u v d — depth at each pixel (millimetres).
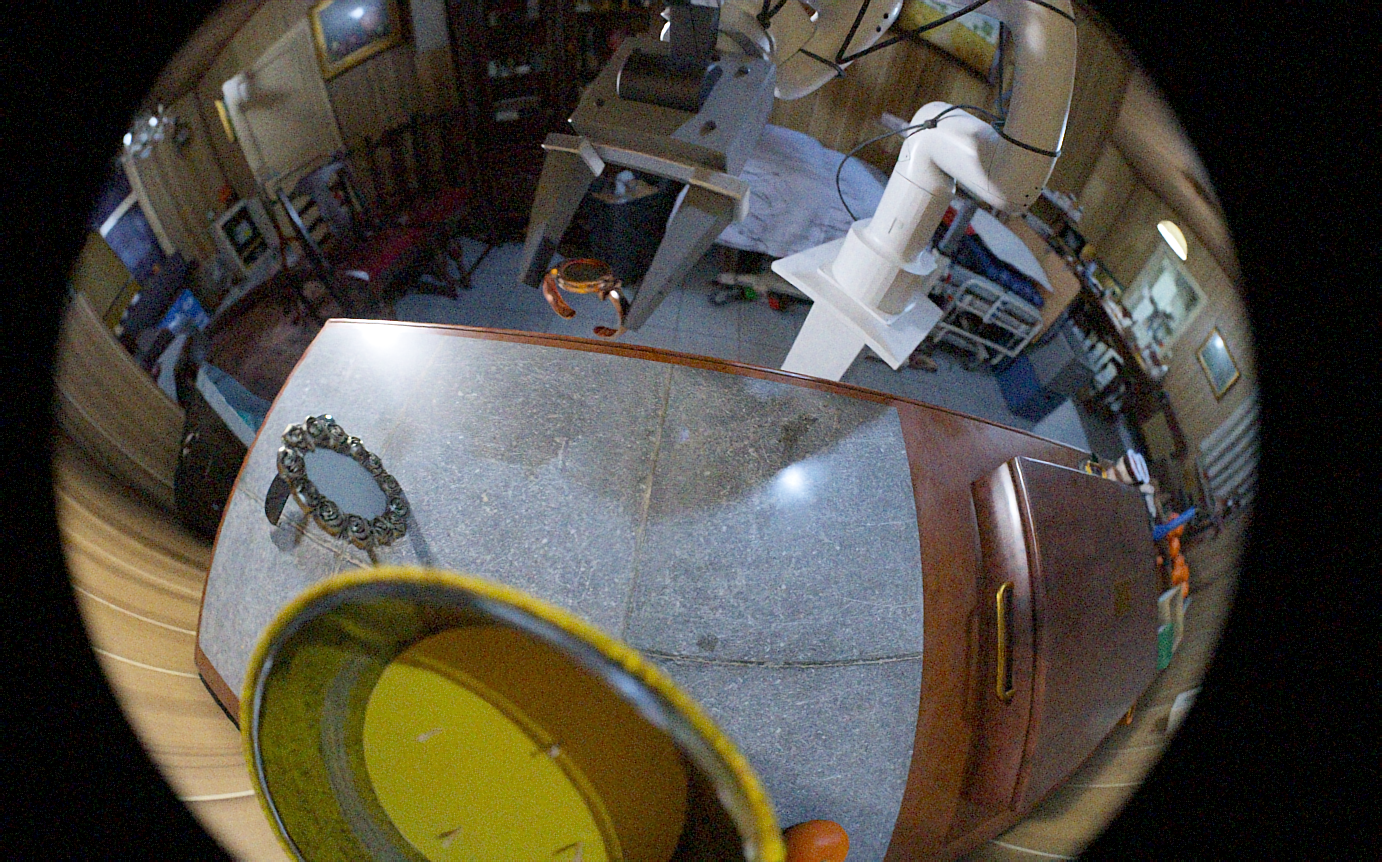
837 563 232
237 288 1887
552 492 252
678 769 78
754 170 1065
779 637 205
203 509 387
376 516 193
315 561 198
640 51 130
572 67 1096
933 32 650
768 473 269
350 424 268
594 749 80
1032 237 1107
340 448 190
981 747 130
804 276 422
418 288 1637
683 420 290
